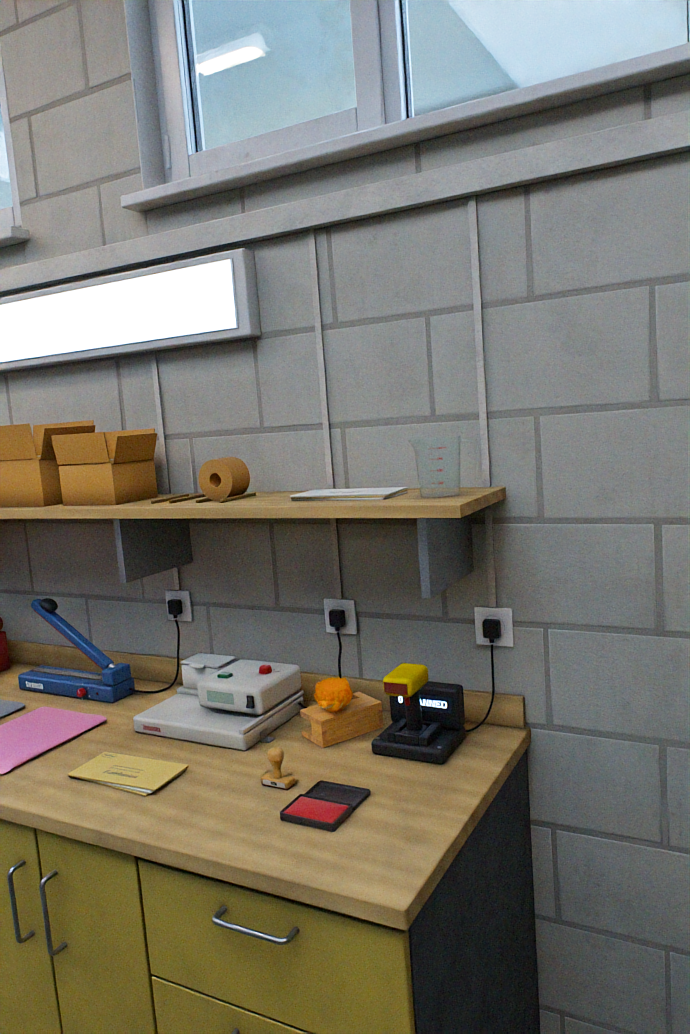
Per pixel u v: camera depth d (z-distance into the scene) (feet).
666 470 4.879
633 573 5.062
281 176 5.859
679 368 4.755
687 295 4.677
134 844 4.434
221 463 5.789
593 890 5.507
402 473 5.743
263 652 6.599
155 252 6.395
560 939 5.684
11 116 7.074
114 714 6.391
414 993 3.803
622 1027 5.556
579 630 5.290
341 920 3.869
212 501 5.850
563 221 4.952
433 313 5.454
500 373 5.285
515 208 5.083
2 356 7.323
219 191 6.120
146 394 6.793
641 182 4.709
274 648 6.537
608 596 5.159
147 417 6.826
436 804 4.555
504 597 5.503
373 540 5.940
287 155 5.586
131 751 5.631
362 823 4.406
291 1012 4.117
